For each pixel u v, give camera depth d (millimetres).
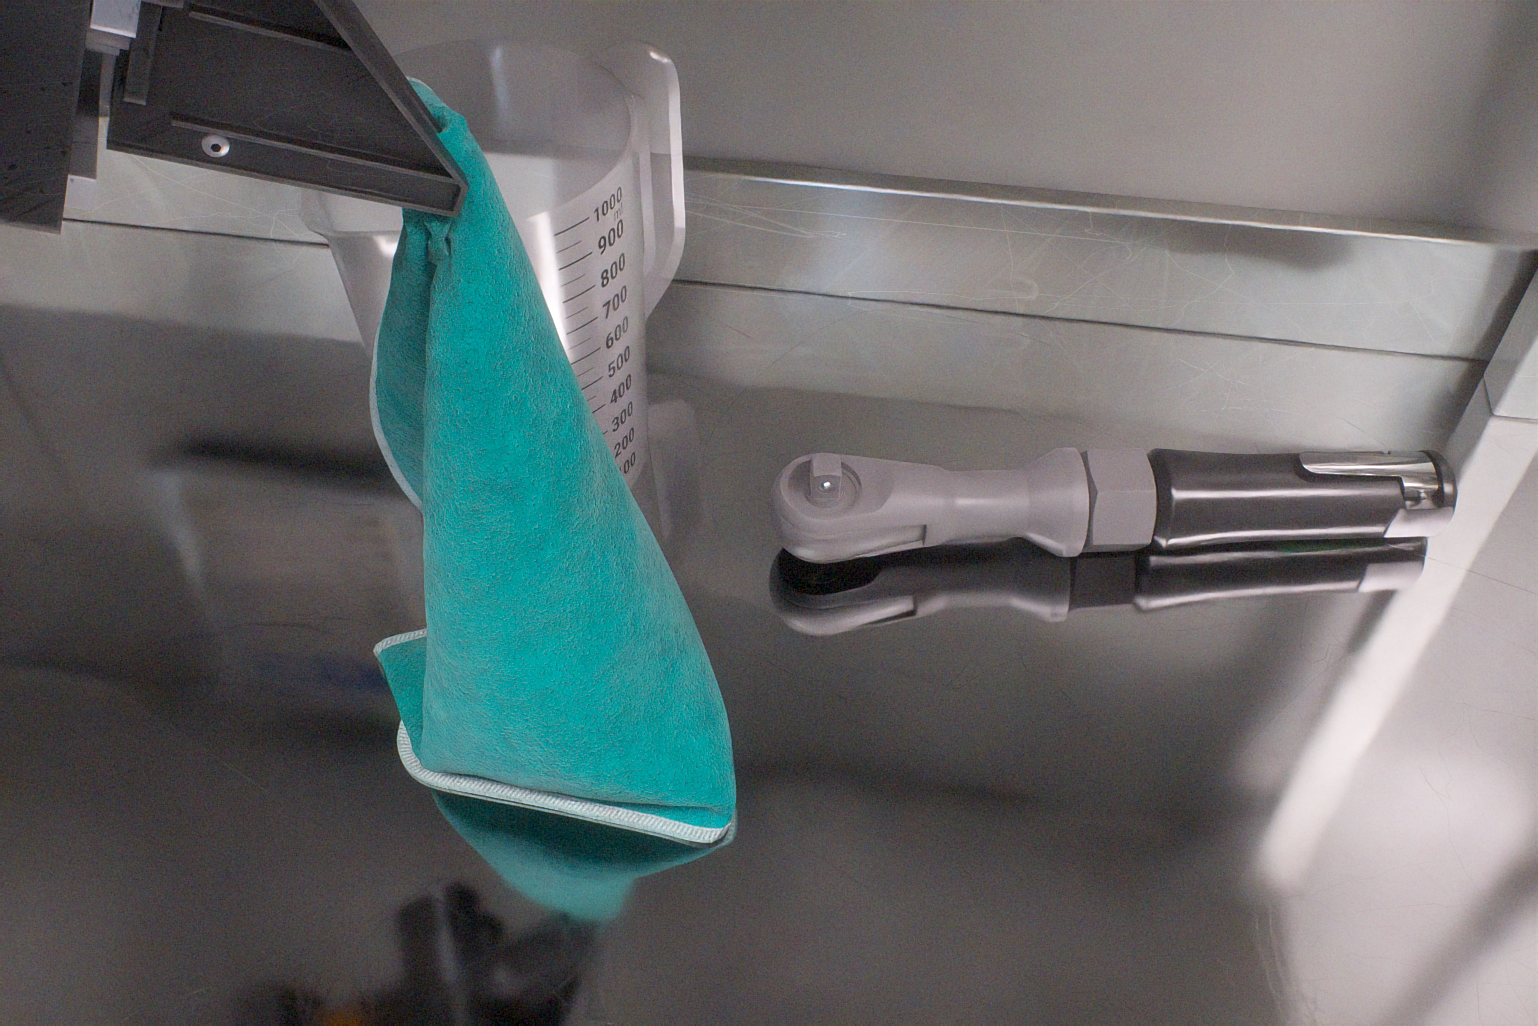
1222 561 540
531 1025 426
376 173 345
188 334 625
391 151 343
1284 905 450
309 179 341
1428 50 534
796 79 585
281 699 502
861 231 610
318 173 341
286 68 322
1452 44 531
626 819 468
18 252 662
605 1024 426
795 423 588
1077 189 603
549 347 391
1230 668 508
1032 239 599
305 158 338
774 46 575
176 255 660
